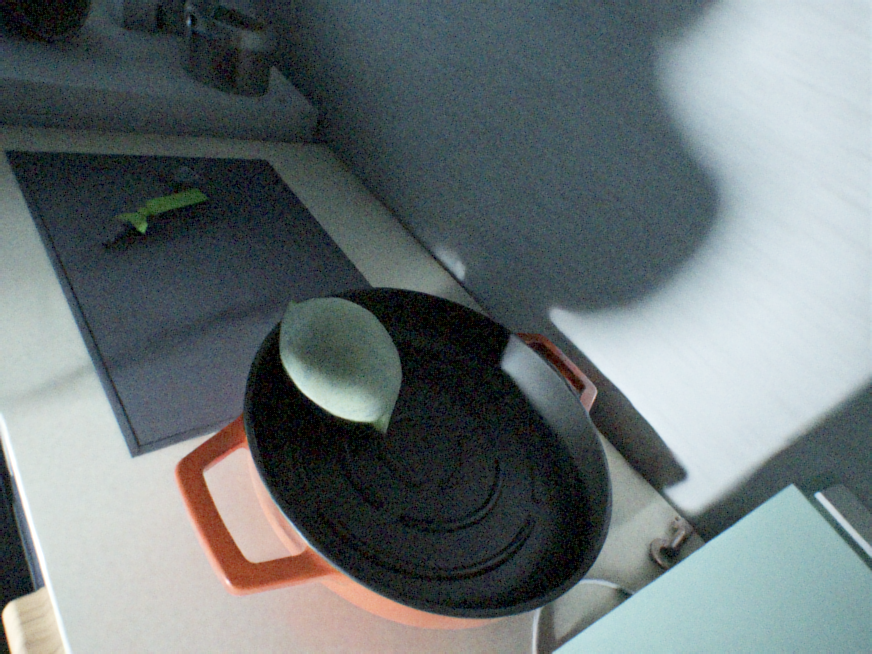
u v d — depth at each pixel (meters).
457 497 0.359
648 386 0.450
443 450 0.384
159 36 0.661
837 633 0.167
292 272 0.477
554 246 0.492
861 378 0.342
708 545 0.203
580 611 0.338
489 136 0.522
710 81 0.373
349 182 0.654
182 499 0.257
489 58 0.505
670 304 0.423
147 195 0.479
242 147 0.616
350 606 0.287
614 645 0.241
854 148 0.323
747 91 0.358
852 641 0.164
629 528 0.407
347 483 0.334
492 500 0.366
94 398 0.319
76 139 0.504
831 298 0.345
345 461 0.343
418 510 0.340
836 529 0.168
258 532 0.297
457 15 0.523
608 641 0.244
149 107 0.554
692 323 0.413
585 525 0.356
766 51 0.346
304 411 0.360
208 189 0.523
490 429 0.417
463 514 0.351
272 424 0.343
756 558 0.188
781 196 0.355
